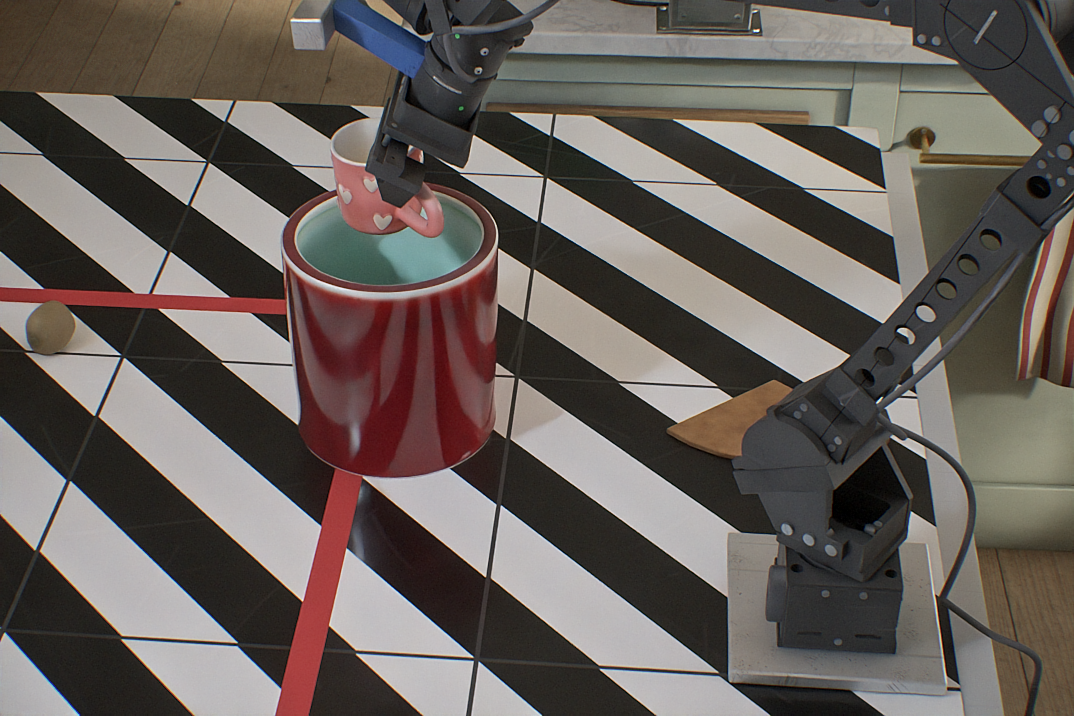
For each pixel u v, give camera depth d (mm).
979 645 1477
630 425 1701
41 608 1504
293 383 1751
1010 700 2599
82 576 1535
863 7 1199
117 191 2036
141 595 1516
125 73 4128
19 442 1678
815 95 2446
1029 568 2820
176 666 1451
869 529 1399
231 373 1764
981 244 1226
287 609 1503
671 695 1428
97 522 1589
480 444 1668
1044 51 1104
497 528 1584
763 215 1998
